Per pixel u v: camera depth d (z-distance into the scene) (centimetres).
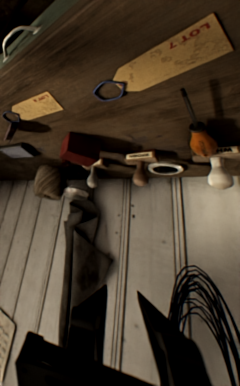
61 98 32.3
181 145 32.7
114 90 27.0
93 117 34.0
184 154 34.7
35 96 33.9
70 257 52.1
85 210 59.5
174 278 37.8
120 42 20.7
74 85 28.7
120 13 18.2
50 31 23.3
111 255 49.5
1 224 94.2
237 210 35.2
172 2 16.0
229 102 22.5
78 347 12.4
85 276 48.8
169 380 10.6
